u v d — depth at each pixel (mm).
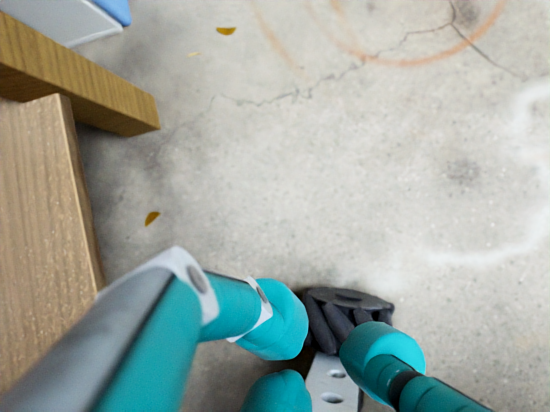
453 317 504
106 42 568
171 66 557
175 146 549
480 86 521
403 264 513
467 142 518
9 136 377
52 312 362
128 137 552
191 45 557
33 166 373
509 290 501
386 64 533
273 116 541
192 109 551
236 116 545
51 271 364
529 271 501
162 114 553
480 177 513
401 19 536
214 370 523
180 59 557
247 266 529
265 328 124
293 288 523
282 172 535
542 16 521
